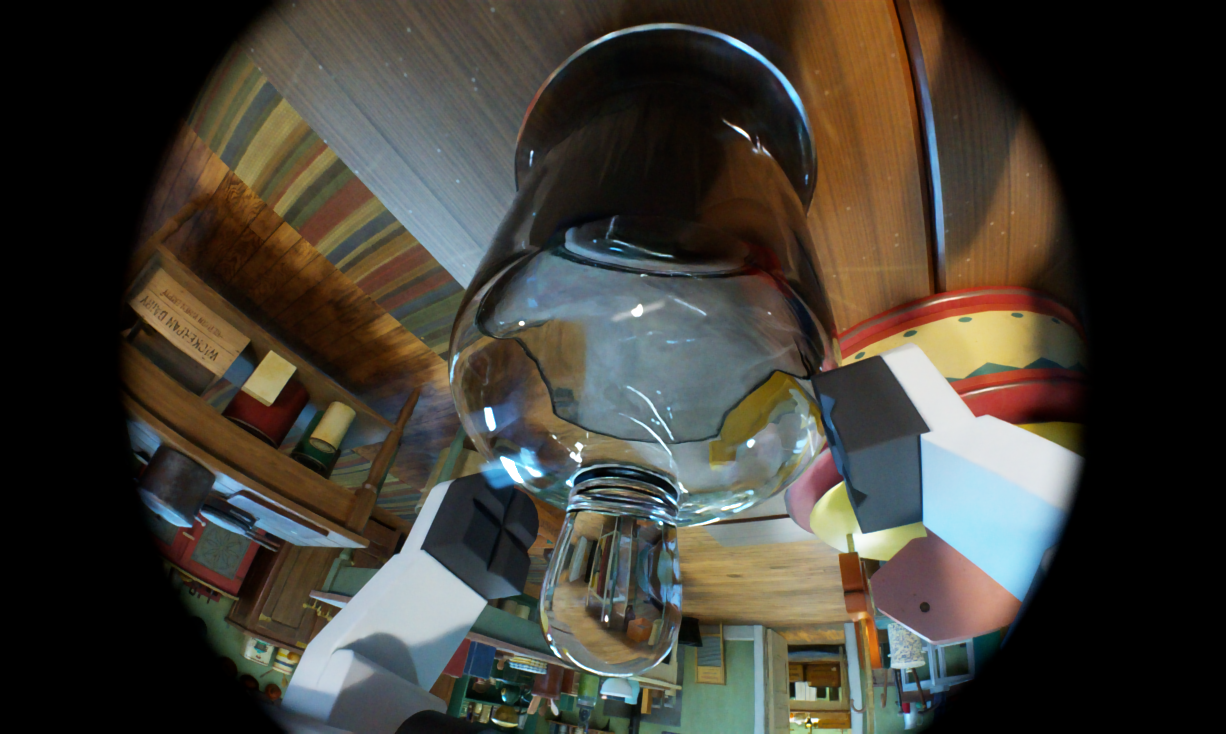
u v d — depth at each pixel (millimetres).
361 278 1274
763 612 3842
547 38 120
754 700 3910
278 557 2592
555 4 113
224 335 1205
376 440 1675
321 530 1250
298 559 2685
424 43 124
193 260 1320
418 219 176
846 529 205
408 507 2891
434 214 173
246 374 1453
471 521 69
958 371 145
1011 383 132
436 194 166
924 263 156
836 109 122
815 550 2451
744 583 3145
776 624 4224
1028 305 152
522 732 4146
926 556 136
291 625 2506
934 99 114
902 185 136
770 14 107
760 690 3928
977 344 147
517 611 4598
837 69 114
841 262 163
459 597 72
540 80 129
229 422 1121
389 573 66
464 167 156
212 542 2312
